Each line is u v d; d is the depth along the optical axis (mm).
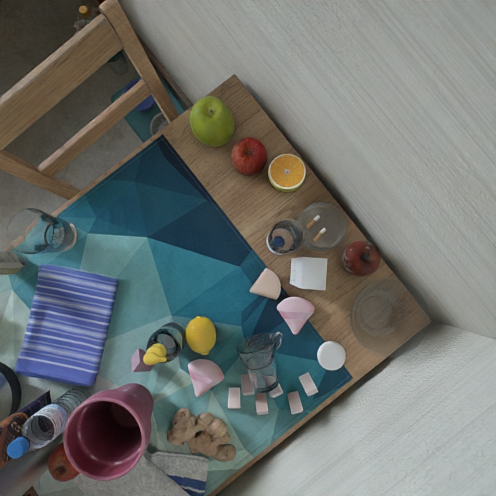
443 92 287
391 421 503
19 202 1404
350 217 683
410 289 665
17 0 1439
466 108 278
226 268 639
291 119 606
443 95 289
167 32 944
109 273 640
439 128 318
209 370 612
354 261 576
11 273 619
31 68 1427
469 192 341
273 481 573
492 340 506
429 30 259
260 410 589
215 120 557
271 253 642
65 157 713
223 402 630
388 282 639
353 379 632
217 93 655
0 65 1428
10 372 621
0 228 1400
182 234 642
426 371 549
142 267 640
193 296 638
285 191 611
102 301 626
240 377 631
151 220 644
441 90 287
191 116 574
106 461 535
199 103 558
